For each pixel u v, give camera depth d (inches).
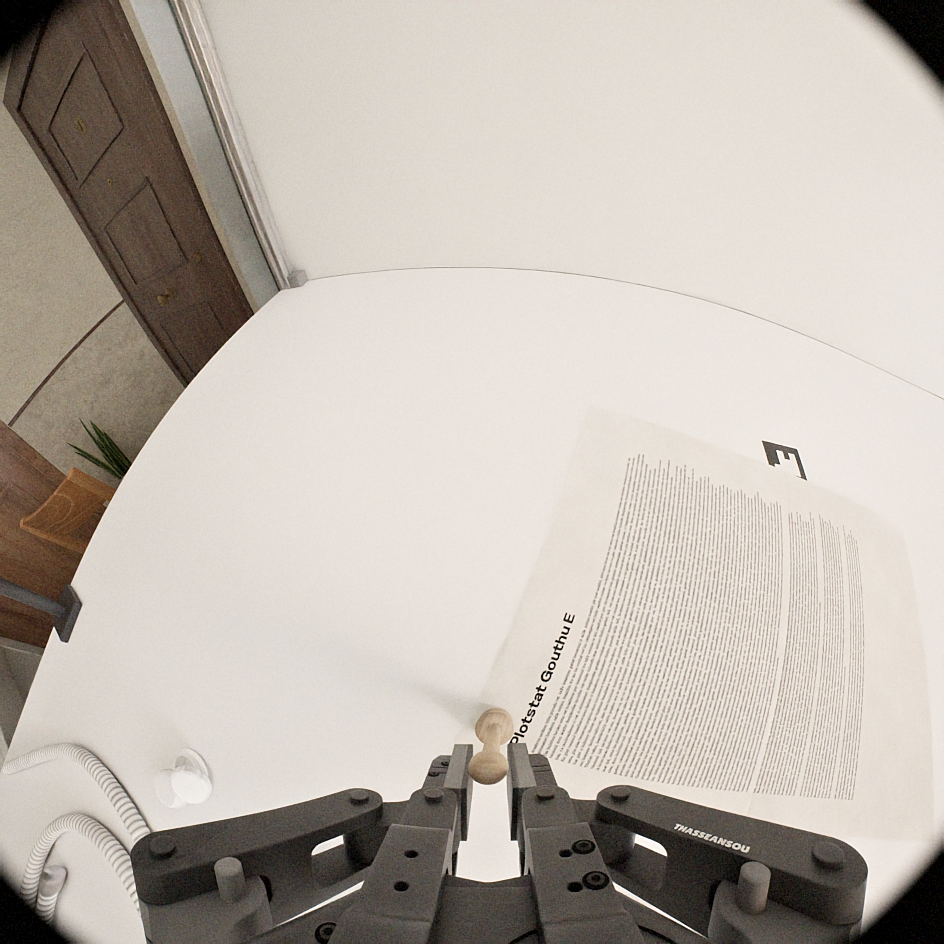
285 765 5.79
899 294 7.43
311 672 7.40
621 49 6.14
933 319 6.64
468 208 15.93
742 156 7.94
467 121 11.34
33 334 24.88
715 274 13.99
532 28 6.33
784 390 10.97
